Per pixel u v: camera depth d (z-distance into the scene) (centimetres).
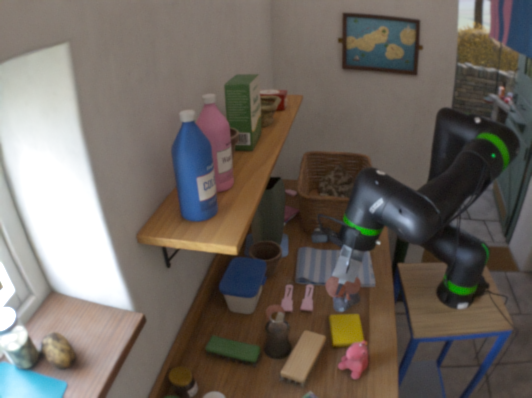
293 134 231.6
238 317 116.1
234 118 108.5
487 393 164.3
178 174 75.4
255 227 134.7
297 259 139.0
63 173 61.7
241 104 105.9
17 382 56.7
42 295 78.8
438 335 109.1
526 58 255.5
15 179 65.3
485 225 309.3
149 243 76.9
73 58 50.3
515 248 265.7
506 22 82.5
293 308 119.0
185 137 72.0
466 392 129.4
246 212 83.4
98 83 58.2
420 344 203.6
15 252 69.7
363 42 192.3
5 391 54.0
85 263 73.2
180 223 80.2
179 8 84.2
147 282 83.4
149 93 76.9
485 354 188.7
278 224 136.5
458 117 100.1
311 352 97.5
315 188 186.1
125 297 76.0
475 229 303.8
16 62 51.3
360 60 198.2
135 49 68.1
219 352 99.6
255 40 165.0
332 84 210.4
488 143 84.8
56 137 57.9
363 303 119.2
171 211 84.5
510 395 158.9
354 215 86.8
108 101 62.2
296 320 114.4
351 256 85.9
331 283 100.1
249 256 129.3
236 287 112.4
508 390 162.2
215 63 116.1
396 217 77.1
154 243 76.6
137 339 78.5
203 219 80.3
